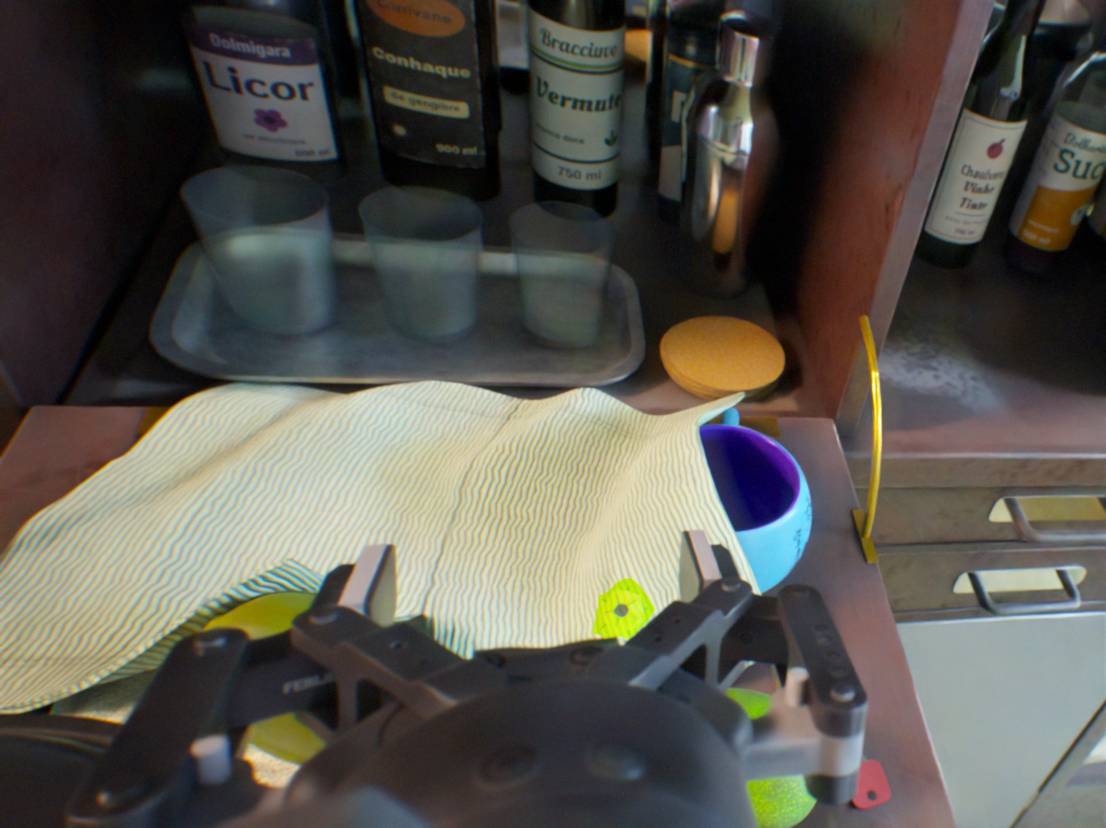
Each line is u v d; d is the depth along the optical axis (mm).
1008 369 817
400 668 192
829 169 700
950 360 805
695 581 258
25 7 542
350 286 680
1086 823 1471
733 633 246
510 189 830
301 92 708
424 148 754
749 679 498
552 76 731
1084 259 1011
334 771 172
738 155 683
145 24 686
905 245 581
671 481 492
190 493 487
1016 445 739
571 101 742
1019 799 1312
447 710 153
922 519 795
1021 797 1309
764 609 249
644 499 493
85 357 586
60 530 466
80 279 582
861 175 629
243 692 207
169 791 165
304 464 518
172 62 727
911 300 863
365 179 785
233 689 198
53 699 403
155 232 678
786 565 517
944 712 1069
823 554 576
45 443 511
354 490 519
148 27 691
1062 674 1072
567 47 715
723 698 202
